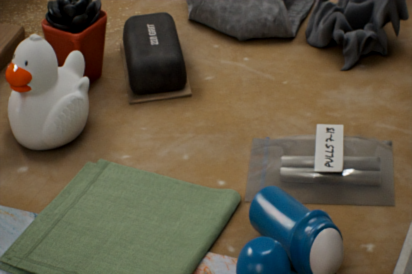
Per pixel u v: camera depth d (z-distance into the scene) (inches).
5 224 42.98
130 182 44.52
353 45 50.94
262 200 41.00
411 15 54.90
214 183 44.57
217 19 53.95
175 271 39.85
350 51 51.10
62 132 46.39
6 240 42.19
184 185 44.10
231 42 53.60
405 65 51.14
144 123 48.30
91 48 50.34
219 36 54.13
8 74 45.95
